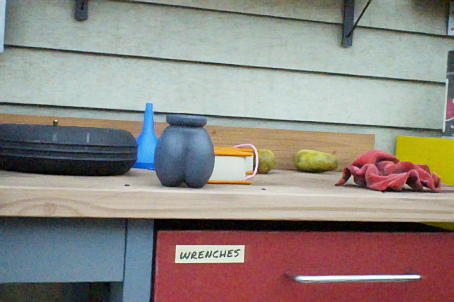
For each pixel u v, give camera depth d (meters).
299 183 1.272
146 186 1.041
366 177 1.217
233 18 1.667
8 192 0.932
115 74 1.584
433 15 1.828
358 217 1.096
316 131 1.713
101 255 1.005
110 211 0.975
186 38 1.627
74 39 1.547
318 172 1.619
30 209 0.942
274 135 1.679
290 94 1.717
